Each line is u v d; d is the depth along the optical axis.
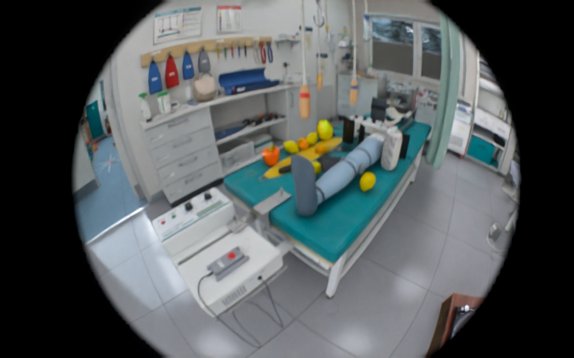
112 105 1.199
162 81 1.421
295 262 1.253
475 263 0.992
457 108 2.141
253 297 1.032
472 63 1.813
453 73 1.095
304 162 0.581
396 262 1.183
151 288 0.970
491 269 0.873
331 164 0.985
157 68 1.269
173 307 0.892
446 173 2.097
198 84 1.489
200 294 0.452
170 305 0.899
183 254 0.566
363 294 1.019
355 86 0.671
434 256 1.163
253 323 0.885
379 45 3.071
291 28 2.201
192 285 0.473
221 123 2.106
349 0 2.663
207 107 1.557
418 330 0.727
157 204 1.746
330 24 2.658
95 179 1.905
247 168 1.011
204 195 0.690
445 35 0.982
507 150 1.722
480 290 0.774
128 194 1.885
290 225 0.686
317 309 0.964
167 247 0.531
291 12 2.057
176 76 1.445
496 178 1.945
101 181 2.173
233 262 0.535
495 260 0.918
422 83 2.743
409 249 1.259
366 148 0.919
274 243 1.392
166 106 1.418
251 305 0.985
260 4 1.702
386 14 2.456
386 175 0.924
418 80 2.914
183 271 0.510
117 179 2.200
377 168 0.981
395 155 0.902
